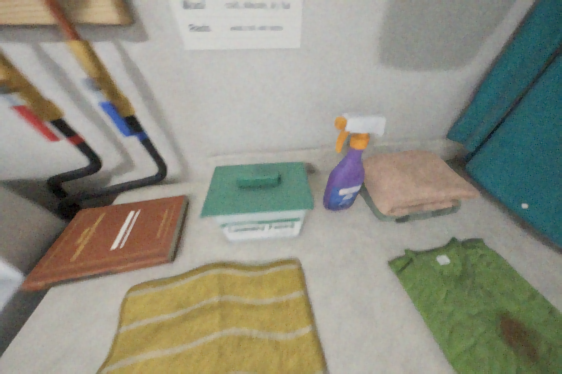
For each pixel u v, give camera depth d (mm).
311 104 411
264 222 322
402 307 302
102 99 269
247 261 356
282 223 332
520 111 348
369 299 310
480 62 399
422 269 338
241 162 479
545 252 373
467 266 343
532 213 358
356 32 326
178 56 313
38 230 343
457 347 255
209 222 421
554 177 327
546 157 334
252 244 382
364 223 422
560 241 325
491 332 272
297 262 348
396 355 260
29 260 326
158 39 293
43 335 274
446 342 259
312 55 342
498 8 332
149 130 399
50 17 235
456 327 273
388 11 311
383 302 307
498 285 319
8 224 305
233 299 303
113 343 263
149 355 249
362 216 436
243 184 320
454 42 362
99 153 421
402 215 408
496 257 352
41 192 476
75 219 390
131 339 266
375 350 264
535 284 329
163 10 271
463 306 295
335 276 337
